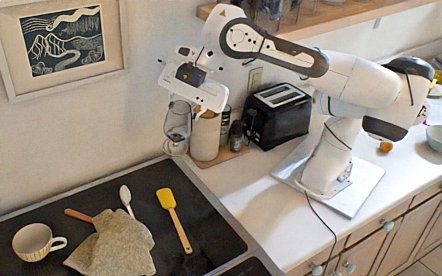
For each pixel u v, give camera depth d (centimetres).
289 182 142.8
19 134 120.0
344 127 131.6
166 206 131.8
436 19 218.3
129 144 145.9
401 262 199.1
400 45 212.9
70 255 115.3
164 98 143.5
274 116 150.4
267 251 119.7
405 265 203.0
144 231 120.7
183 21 130.5
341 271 152.5
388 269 192.7
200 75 96.1
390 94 86.3
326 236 124.6
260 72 163.4
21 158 124.6
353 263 158.3
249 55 90.6
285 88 166.3
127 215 125.6
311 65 87.6
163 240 121.3
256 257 116.8
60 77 115.4
